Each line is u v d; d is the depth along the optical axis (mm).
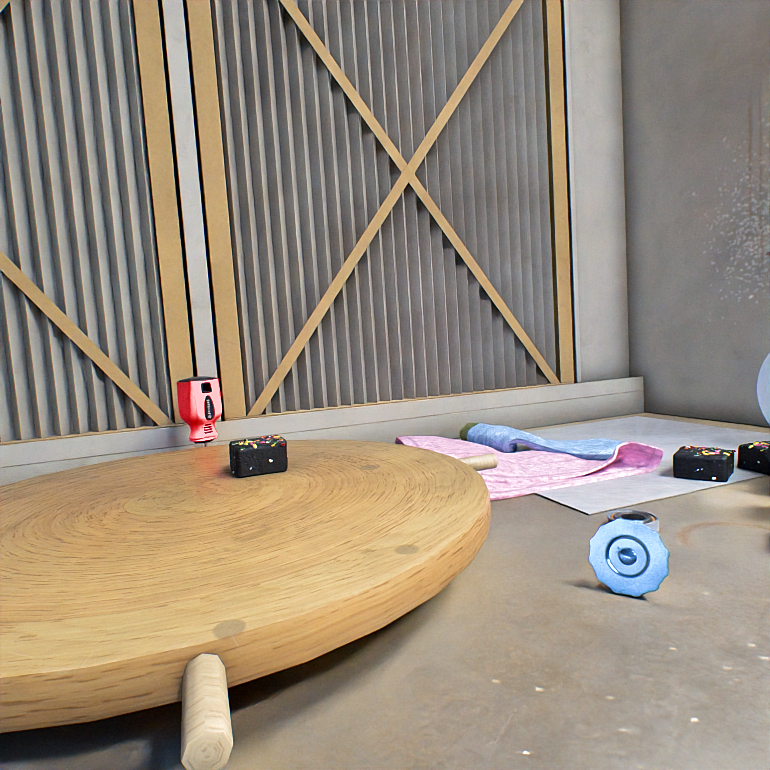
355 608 181
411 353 676
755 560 288
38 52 517
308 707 193
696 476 436
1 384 525
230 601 180
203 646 156
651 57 743
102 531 264
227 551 226
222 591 188
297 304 626
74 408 549
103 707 149
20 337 533
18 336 530
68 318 535
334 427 637
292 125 621
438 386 696
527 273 738
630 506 388
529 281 737
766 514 354
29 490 362
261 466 362
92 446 544
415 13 654
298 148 618
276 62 605
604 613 244
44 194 534
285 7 594
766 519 345
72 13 524
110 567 217
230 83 591
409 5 658
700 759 159
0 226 516
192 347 599
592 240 792
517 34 711
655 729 172
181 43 556
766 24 598
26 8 519
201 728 124
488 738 172
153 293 569
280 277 617
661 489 418
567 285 753
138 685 152
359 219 649
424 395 688
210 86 570
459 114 696
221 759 125
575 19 759
